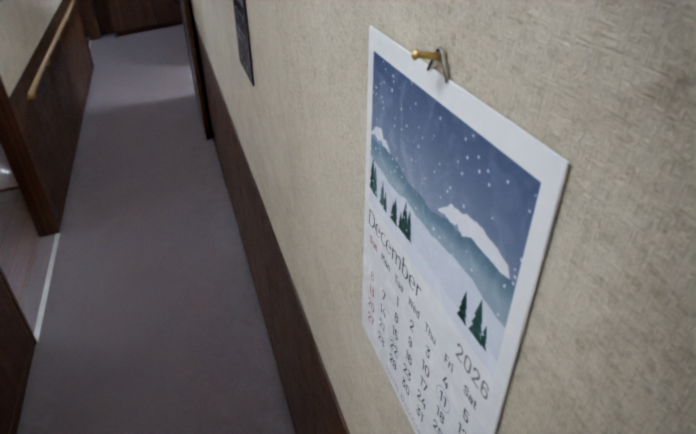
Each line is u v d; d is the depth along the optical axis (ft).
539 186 1.029
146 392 7.515
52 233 11.206
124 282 9.580
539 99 0.999
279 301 5.748
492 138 1.158
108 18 23.971
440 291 1.572
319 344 3.847
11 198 12.789
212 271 9.469
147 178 12.608
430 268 1.614
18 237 11.325
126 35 23.505
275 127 3.997
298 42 2.790
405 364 2.007
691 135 0.711
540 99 0.997
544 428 1.184
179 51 20.432
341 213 2.567
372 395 2.622
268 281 6.524
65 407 7.509
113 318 8.854
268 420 6.865
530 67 1.008
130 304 9.075
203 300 8.890
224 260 9.672
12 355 7.629
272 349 7.706
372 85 1.813
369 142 1.949
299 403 5.662
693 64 0.691
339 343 3.161
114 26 23.127
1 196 12.946
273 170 4.500
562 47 0.916
